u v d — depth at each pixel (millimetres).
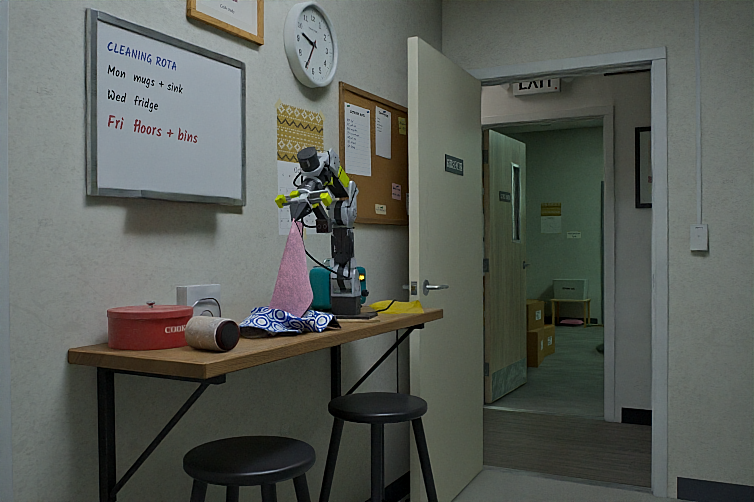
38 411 1541
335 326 1960
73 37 1626
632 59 3225
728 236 3059
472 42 3603
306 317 1856
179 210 1942
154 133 1840
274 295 1860
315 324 1883
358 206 2845
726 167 3060
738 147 3036
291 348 1689
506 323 5385
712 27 3078
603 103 4569
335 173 2051
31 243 1528
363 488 2895
